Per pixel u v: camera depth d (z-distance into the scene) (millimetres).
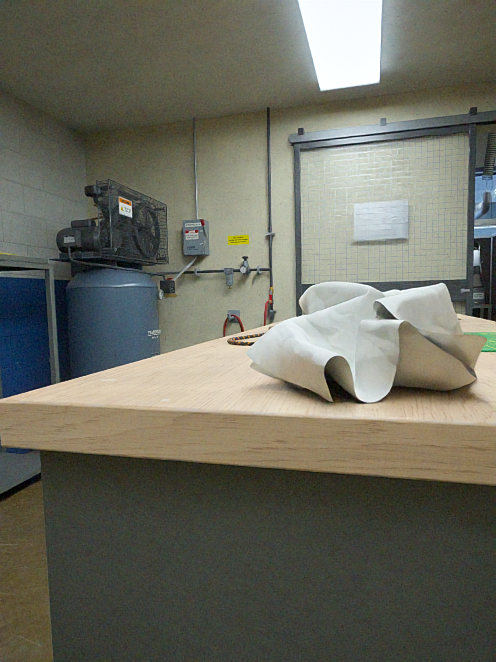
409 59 2632
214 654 354
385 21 2262
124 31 2299
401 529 308
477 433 271
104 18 2190
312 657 333
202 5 2109
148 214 3308
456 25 2309
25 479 2437
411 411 298
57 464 377
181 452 324
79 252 2709
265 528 334
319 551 325
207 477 342
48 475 380
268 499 331
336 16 2099
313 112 3216
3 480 2369
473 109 2889
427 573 306
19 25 2231
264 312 3214
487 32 2376
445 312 360
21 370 3043
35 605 1534
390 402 324
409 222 3117
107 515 368
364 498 313
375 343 333
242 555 340
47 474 380
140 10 2136
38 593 1597
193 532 349
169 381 427
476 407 305
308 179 3222
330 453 296
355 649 324
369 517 313
